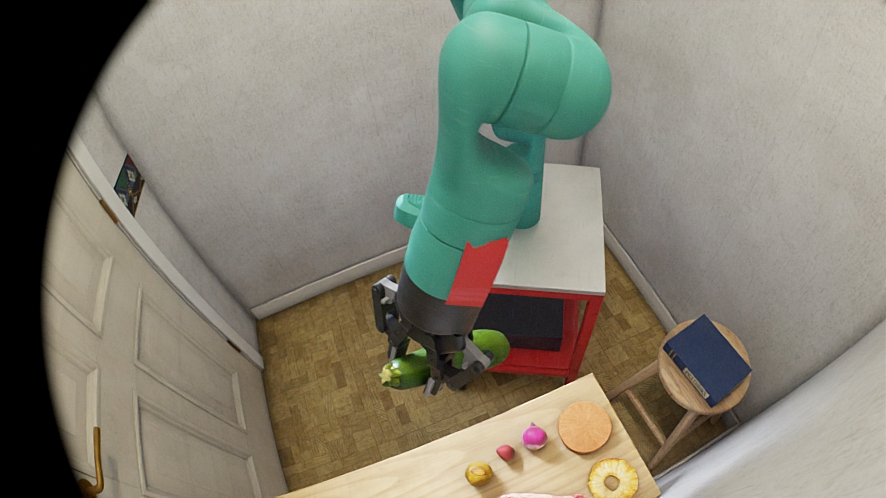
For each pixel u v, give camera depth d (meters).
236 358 1.339
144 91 0.699
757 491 0.215
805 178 0.810
